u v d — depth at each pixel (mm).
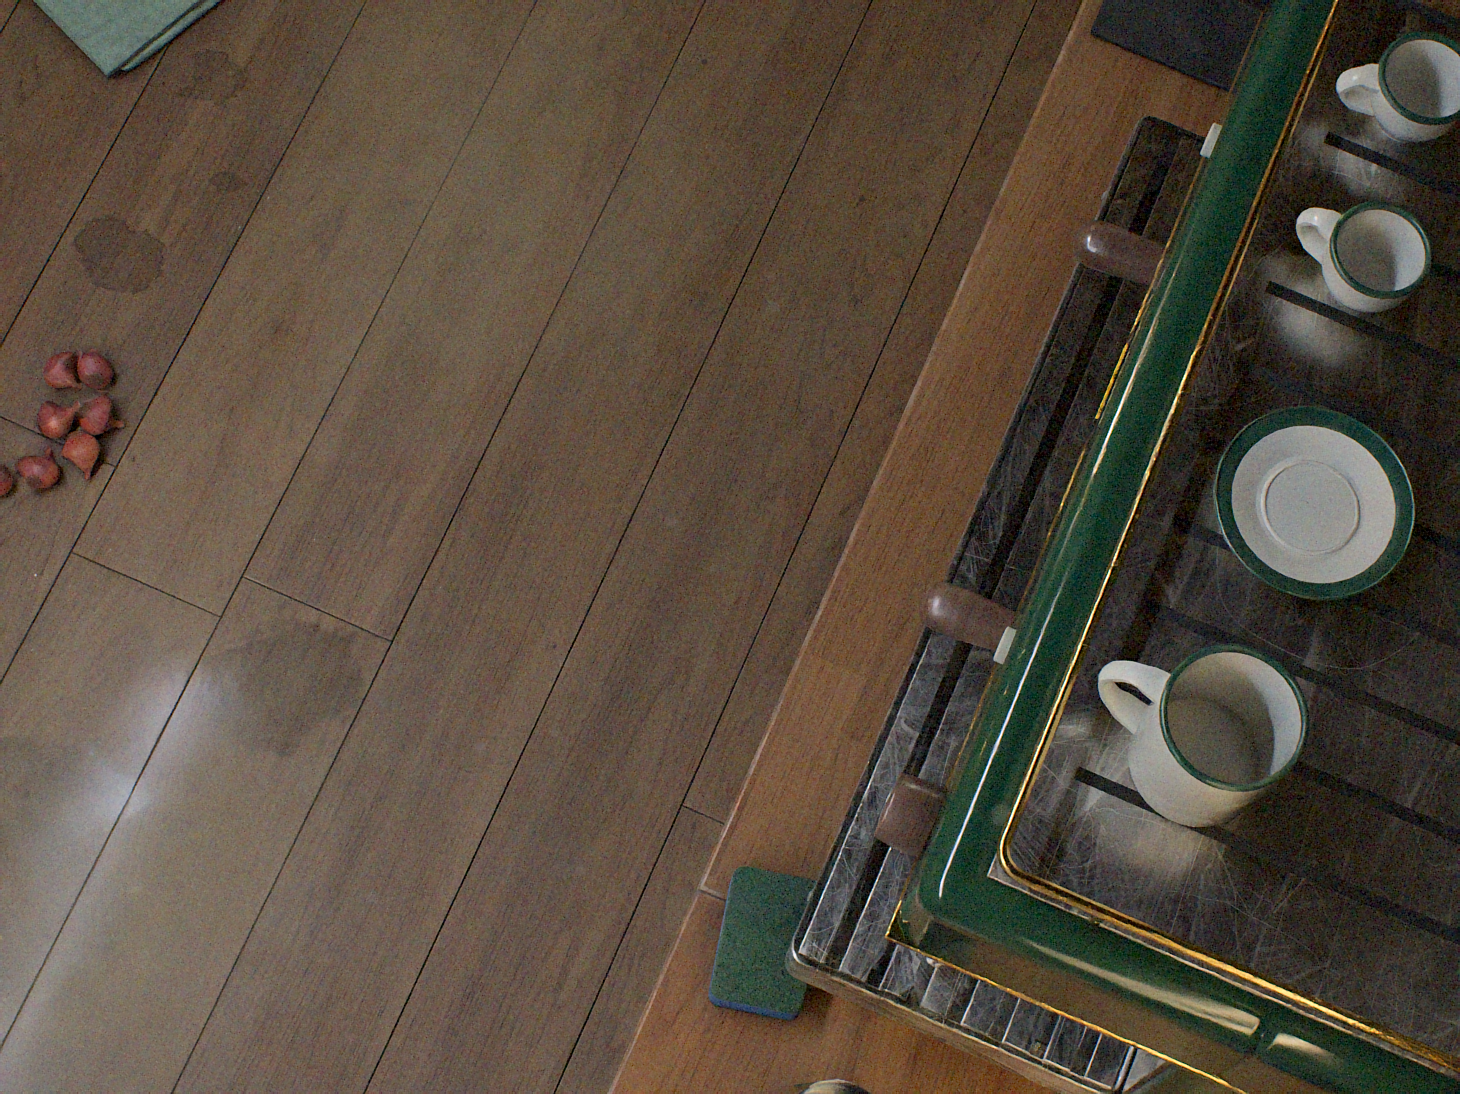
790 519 3120
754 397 3162
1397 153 1799
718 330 3187
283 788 2977
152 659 3009
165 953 2913
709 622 3075
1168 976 1623
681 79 3278
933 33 3325
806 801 2091
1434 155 1801
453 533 3082
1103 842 1641
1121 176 2183
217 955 2917
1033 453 2069
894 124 3283
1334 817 1658
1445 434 1741
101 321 3124
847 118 3281
